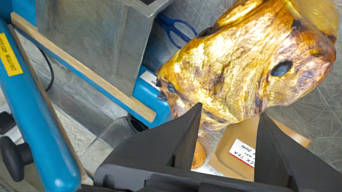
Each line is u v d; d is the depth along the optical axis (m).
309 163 0.117
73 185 0.448
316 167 0.115
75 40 0.552
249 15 0.291
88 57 0.561
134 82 0.535
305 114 0.473
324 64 0.284
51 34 0.579
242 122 0.519
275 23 0.284
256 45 0.293
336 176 0.110
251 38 0.294
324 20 0.328
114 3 0.453
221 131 0.591
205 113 0.366
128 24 0.463
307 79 0.294
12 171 0.441
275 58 0.290
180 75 0.358
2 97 0.744
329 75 0.418
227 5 0.436
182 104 0.378
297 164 0.115
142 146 0.114
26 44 0.774
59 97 0.762
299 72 0.292
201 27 0.479
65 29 0.548
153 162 0.104
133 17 0.450
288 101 0.315
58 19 0.542
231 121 0.360
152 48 0.558
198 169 0.703
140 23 0.449
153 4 0.442
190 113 0.156
